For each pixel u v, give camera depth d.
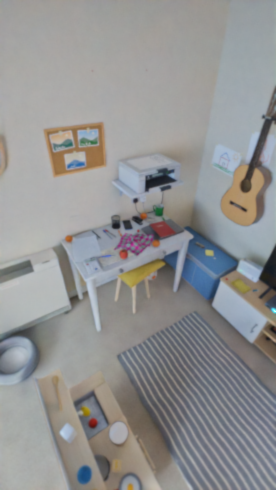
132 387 1.797
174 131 1.978
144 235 2.028
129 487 0.977
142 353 1.996
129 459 1.064
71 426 0.872
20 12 1.107
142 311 2.333
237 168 1.881
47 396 1.010
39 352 1.991
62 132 1.513
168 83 1.713
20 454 1.472
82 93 1.456
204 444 1.527
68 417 0.953
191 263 2.421
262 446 1.519
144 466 1.046
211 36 1.681
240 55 1.688
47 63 1.281
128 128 1.748
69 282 2.317
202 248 2.449
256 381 1.830
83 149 1.649
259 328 1.875
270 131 1.698
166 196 2.365
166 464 1.452
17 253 1.838
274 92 1.487
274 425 1.610
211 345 2.063
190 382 1.825
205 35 1.654
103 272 1.692
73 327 2.182
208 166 2.300
